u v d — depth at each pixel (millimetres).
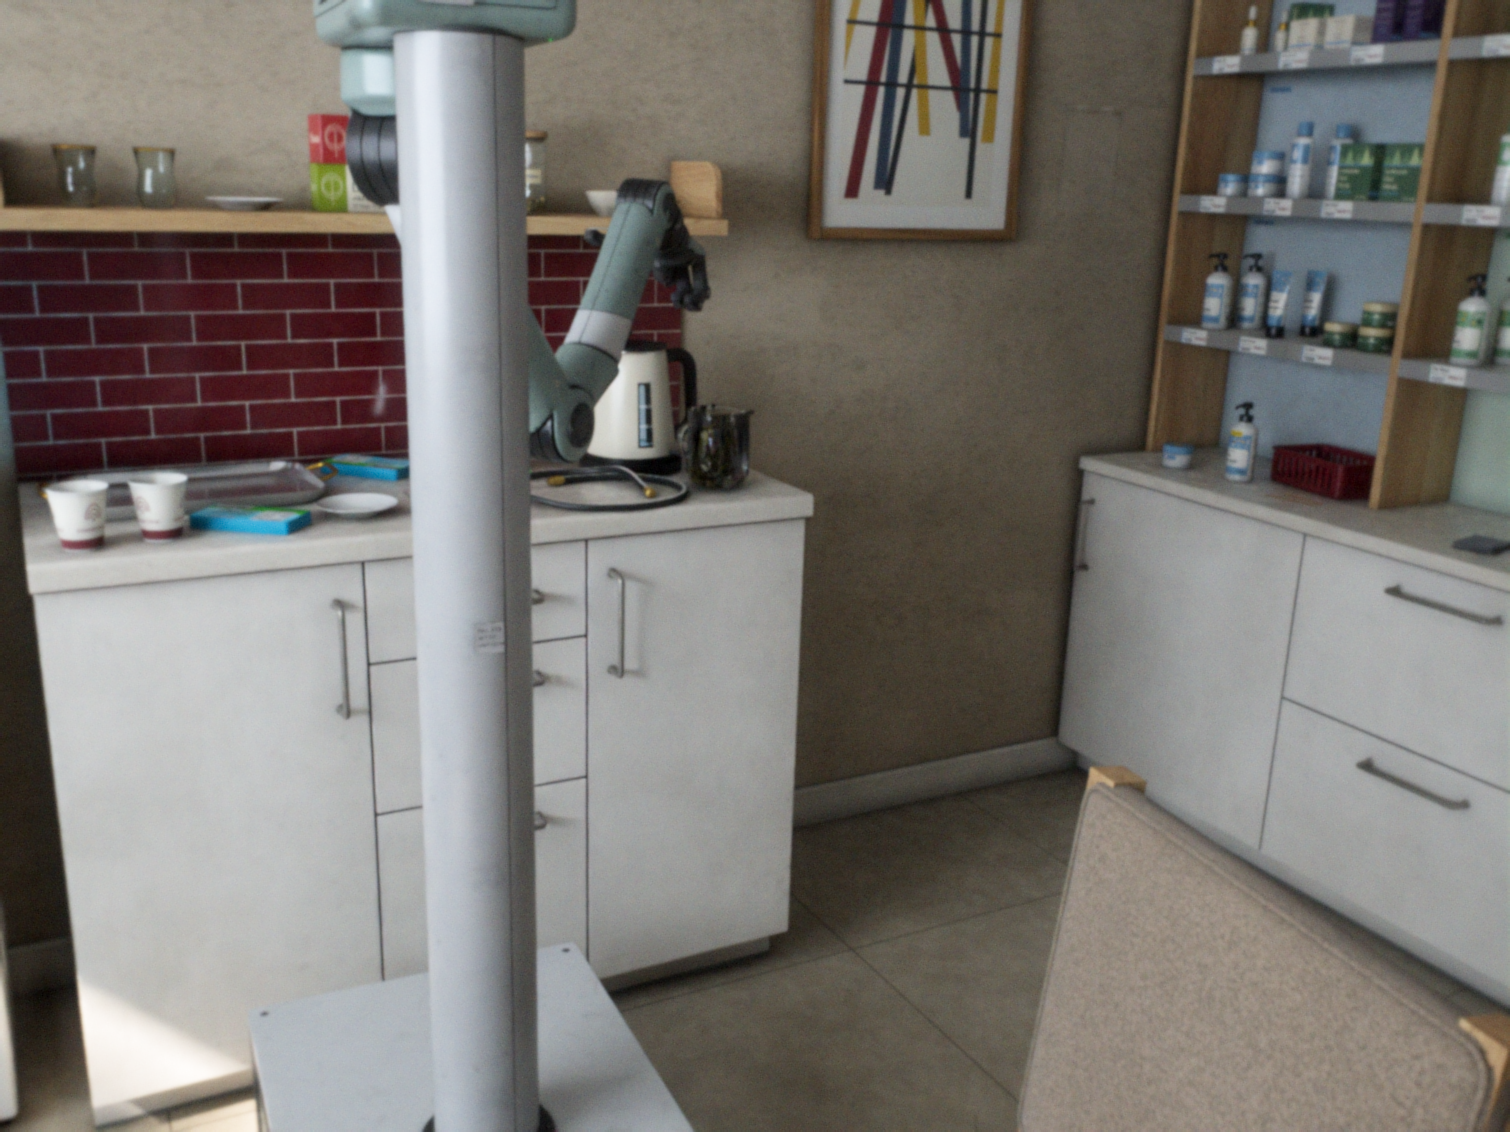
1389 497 2771
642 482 2271
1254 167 2976
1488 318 2571
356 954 2127
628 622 2202
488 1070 1537
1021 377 3099
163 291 2226
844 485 2950
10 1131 2067
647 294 2619
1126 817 1137
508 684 1429
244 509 2000
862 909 2770
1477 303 2567
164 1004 2004
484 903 1481
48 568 1770
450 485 1355
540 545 2097
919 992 2493
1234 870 1029
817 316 2813
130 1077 2008
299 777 2012
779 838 2456
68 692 1833
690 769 2329
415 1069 1752
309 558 1922
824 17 2627
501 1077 1545
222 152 2222
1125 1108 1113
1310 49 2806
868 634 3082
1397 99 2873
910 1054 2315
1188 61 3070
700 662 2284
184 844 1958
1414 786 2536
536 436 1770
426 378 1333
